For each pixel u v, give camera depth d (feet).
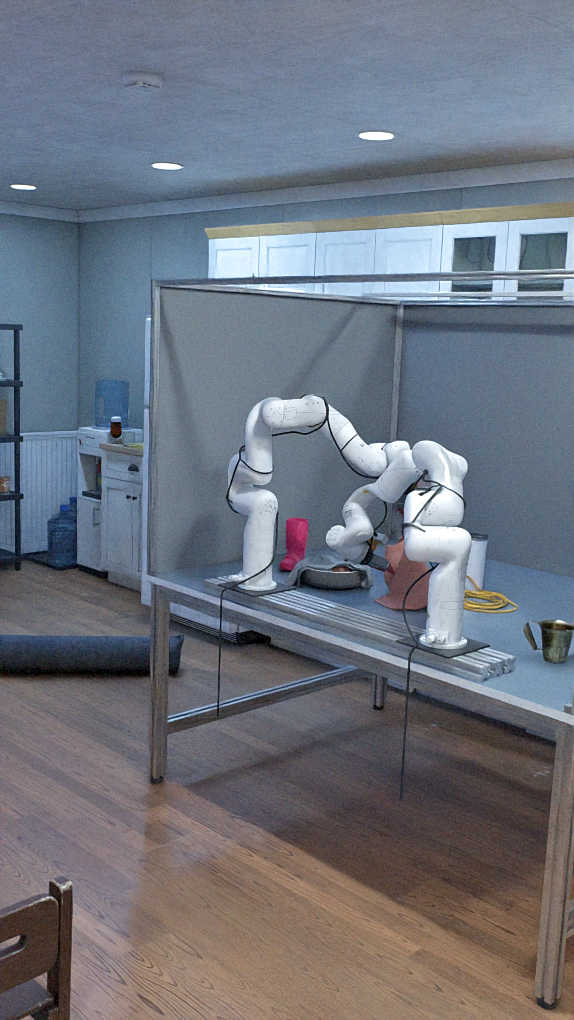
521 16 8.406
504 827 11.259
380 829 11.100
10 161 16.775
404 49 9.484
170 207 21.011
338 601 10.813
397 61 9.898
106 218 22.738
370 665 9.280
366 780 12.325
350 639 9.435
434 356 13.601
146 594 18.673
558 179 14.861
